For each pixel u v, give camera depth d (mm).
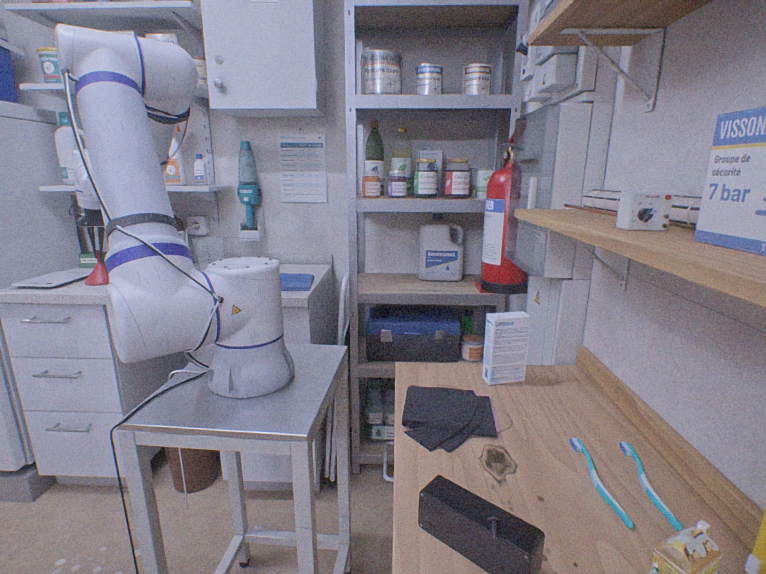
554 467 648
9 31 1760
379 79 1515
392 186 1602
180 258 846
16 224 1600
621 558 493
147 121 933
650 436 699
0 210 1533
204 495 1726
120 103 881
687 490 600
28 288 1526
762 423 507
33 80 1807
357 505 1680
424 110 1764
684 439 635
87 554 1451
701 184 615
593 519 549
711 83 596
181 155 1731
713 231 428
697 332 620
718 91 583
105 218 839
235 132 1839
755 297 288
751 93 528
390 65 1509
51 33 1757
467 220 1908
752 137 383
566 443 706
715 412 582
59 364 1552
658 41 712
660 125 713
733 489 533
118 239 818
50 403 1597
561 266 955
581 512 561
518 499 583
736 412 546
